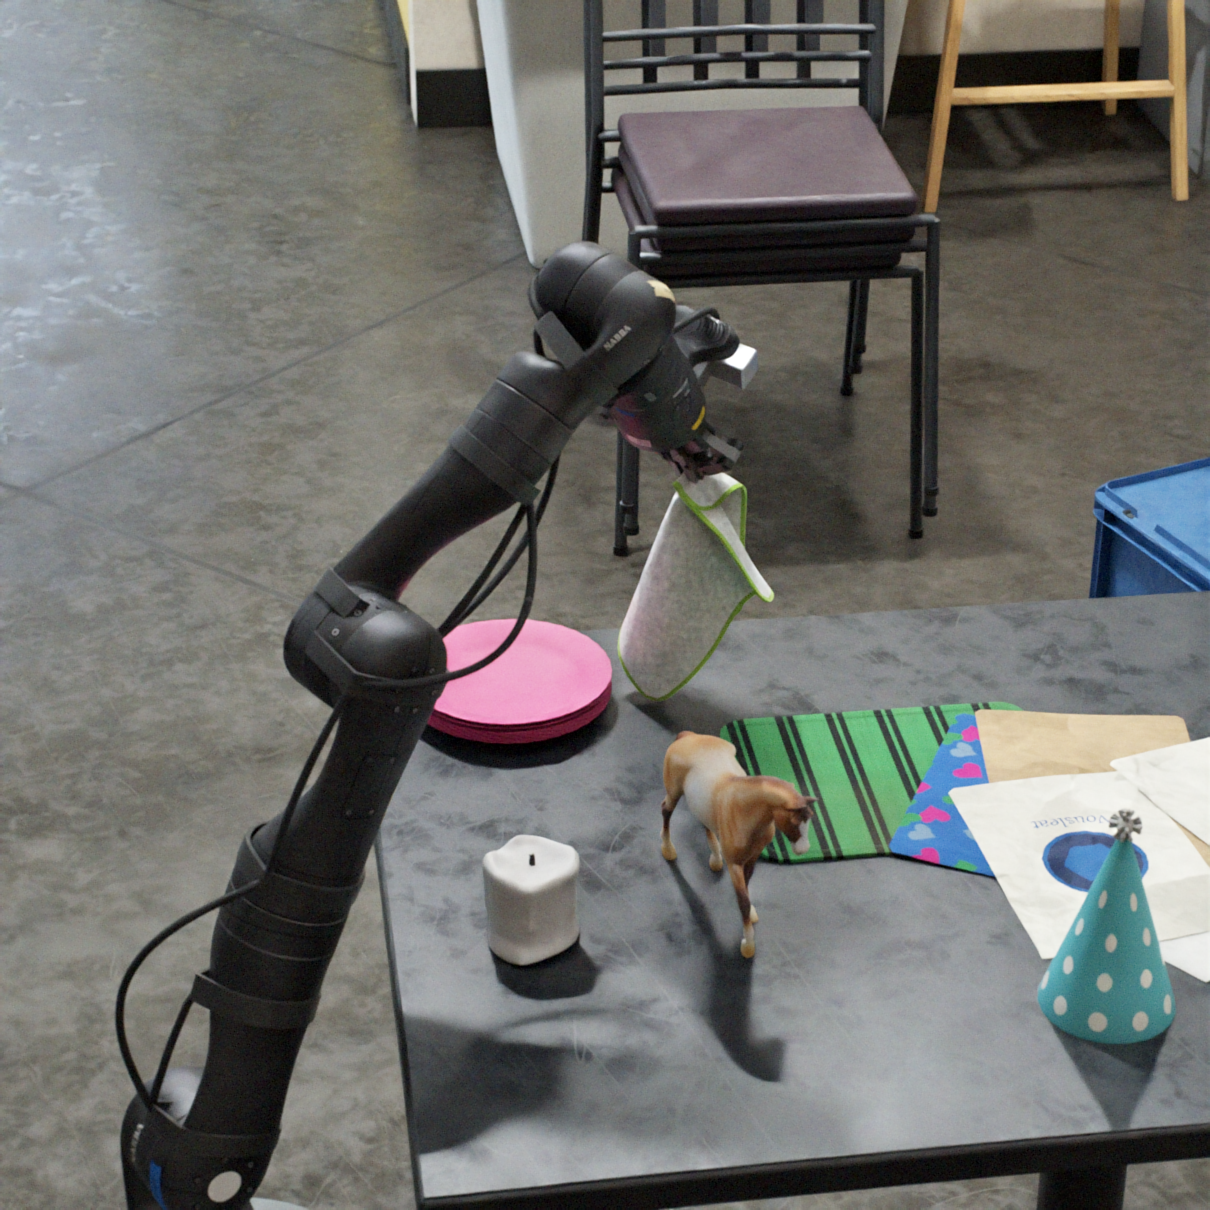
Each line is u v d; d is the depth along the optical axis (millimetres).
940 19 5969
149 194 5517
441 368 4894
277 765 3815
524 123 5094
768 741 2504
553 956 2233
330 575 2123
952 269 5332
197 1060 3284
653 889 2313
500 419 2118
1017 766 2475
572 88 5068
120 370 4844
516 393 2120
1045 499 4544
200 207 5471
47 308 5049
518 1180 2010
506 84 5155
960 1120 2079
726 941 2256
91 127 5808
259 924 2148
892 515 4481
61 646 4063
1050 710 2570
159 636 4094
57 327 4982
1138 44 6075
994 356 5005
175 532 4362
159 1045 3306
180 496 4462
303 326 5022
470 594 2172
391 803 2409
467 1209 1999
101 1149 3151
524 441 2118
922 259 5369
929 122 5998
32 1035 3317
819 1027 2166
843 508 4497
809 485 4561
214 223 5406
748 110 4377
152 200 5492
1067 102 6101
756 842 2215
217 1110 2188
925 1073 2123
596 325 2124
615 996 2191
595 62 4339
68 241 5307
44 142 5727
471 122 5889
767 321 5105
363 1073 3271
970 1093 2105
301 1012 2185
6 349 4899
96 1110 3206
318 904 2145
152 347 4927
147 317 5032
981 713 2550
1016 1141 2064
